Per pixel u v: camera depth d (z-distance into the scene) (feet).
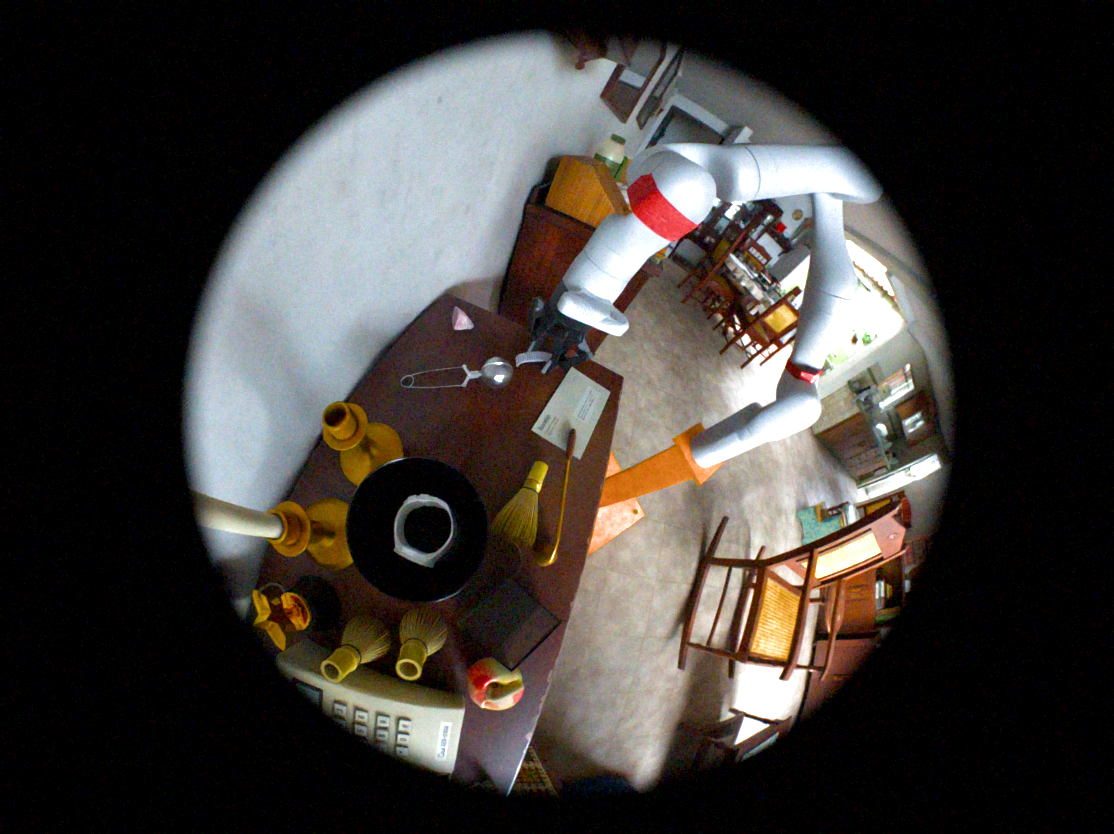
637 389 5.368
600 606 3.088
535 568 0.986
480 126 0.740
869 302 9.602
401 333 1.286
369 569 0.586
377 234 0.704
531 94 0.789
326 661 0.296
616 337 5.941
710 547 4.062
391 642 0.616
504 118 0.818
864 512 5.071
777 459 6.705
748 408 1.544
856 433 8.032
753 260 7.869
